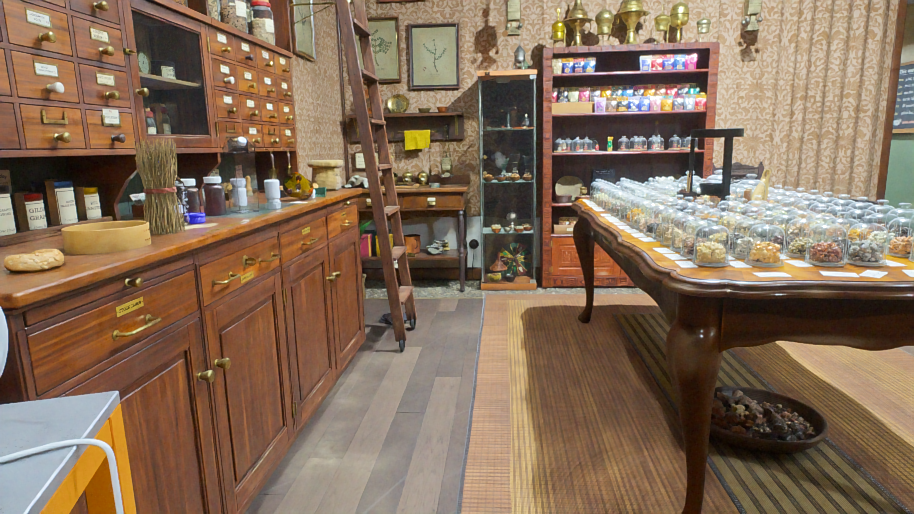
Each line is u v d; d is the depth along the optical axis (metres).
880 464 1.936
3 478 0.508
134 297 1.167
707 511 1.712
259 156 2.920
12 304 0.855
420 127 4.559
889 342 1.377
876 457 1.979
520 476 1.915
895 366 2.757
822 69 4.231
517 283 4.398
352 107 4.600
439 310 3.898
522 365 2.878
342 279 2.678
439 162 4.628
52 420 0.617
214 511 1.479
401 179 4.648
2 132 1.202
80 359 1.017
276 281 1.894
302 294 2.147
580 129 4.484
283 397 1.955
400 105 4.541
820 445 2.057
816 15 4.201
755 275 1.411
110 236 1.189
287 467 2.011
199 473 1.427
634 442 2.115
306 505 1.794
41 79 1.305
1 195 1.304
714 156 4.449
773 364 2.816
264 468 1.787
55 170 1.623
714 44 4.012
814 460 1.962
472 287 4.527
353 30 2.820
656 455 2.024
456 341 3.271
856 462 1.951
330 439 2.198
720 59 4.312
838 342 1.389
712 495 1.788
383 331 3.479
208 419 1.453
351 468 1.996
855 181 4.404
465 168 4.622
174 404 1.312
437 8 4.409
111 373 1.097
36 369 0.922
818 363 2.816
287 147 2.788
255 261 1.665
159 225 1.480
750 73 4.295
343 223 2.689
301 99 3.677
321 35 4.095
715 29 4.291
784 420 2.156
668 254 1.692
